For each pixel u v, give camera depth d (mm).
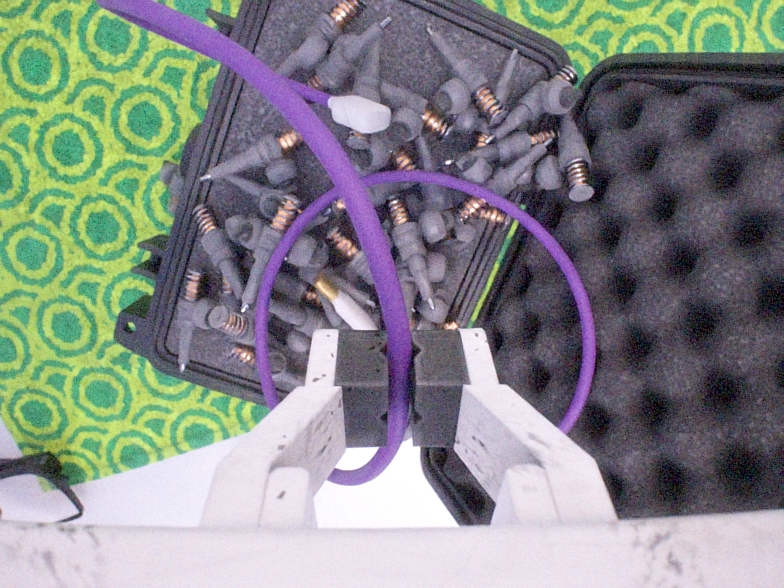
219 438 323
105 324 296
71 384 305
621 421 162
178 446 322
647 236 166
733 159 151
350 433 93
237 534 55
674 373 148
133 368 305
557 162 194
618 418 163
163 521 342
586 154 185
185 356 223
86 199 275
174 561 51
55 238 280
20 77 255
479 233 226
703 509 131
